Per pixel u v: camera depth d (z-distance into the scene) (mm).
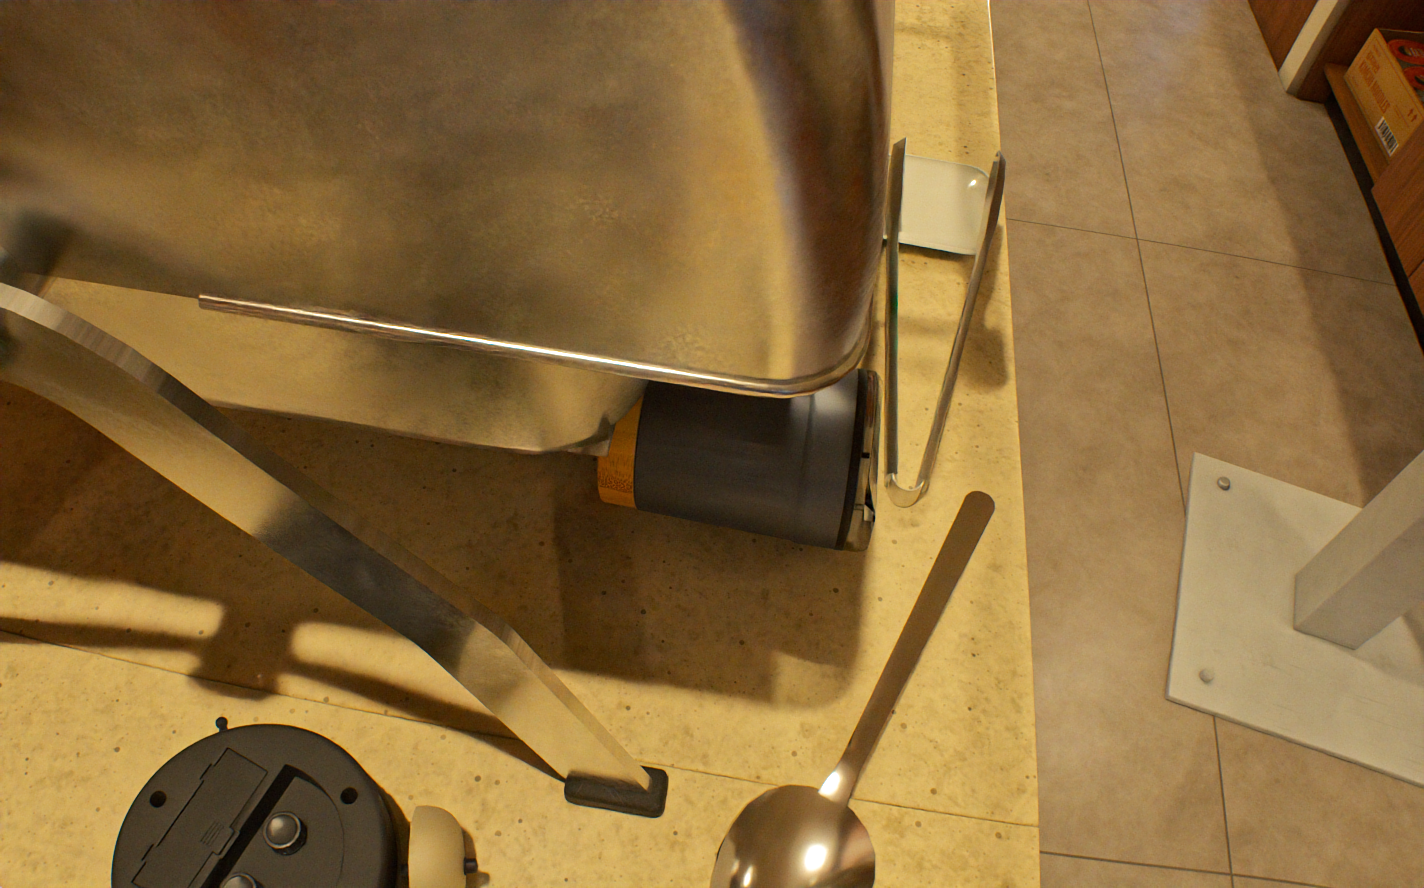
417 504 493
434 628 307
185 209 206
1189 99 2266
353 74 174
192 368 314
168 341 303
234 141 190
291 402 321
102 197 207
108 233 215
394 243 205
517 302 213
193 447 246
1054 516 1558
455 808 407
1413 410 1728
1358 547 1324
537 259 202
